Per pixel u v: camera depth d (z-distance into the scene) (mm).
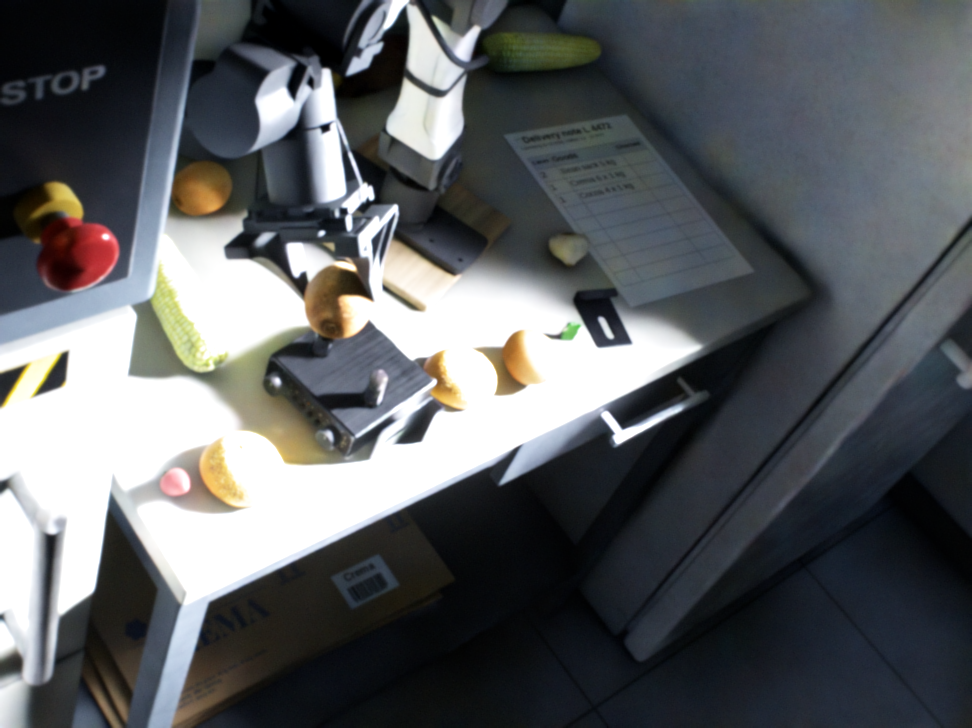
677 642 2268
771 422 1741
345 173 1404
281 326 1264
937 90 1390
